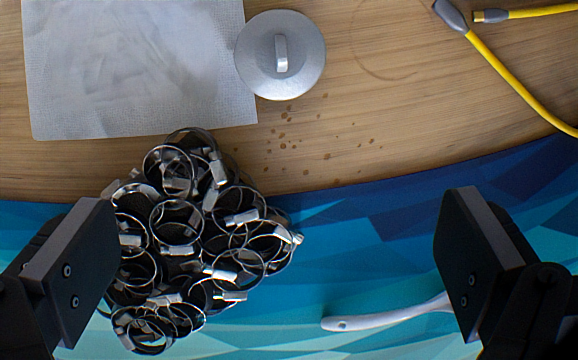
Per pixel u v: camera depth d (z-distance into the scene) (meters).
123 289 0.264
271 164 0.293
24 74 0.340
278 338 0.261
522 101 0.262
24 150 0.329
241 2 0.317
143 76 0.320
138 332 0.253
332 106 0.293
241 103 0.304
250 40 0.264
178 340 0.274
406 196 0.266
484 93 0.270
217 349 0.267
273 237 0.275
